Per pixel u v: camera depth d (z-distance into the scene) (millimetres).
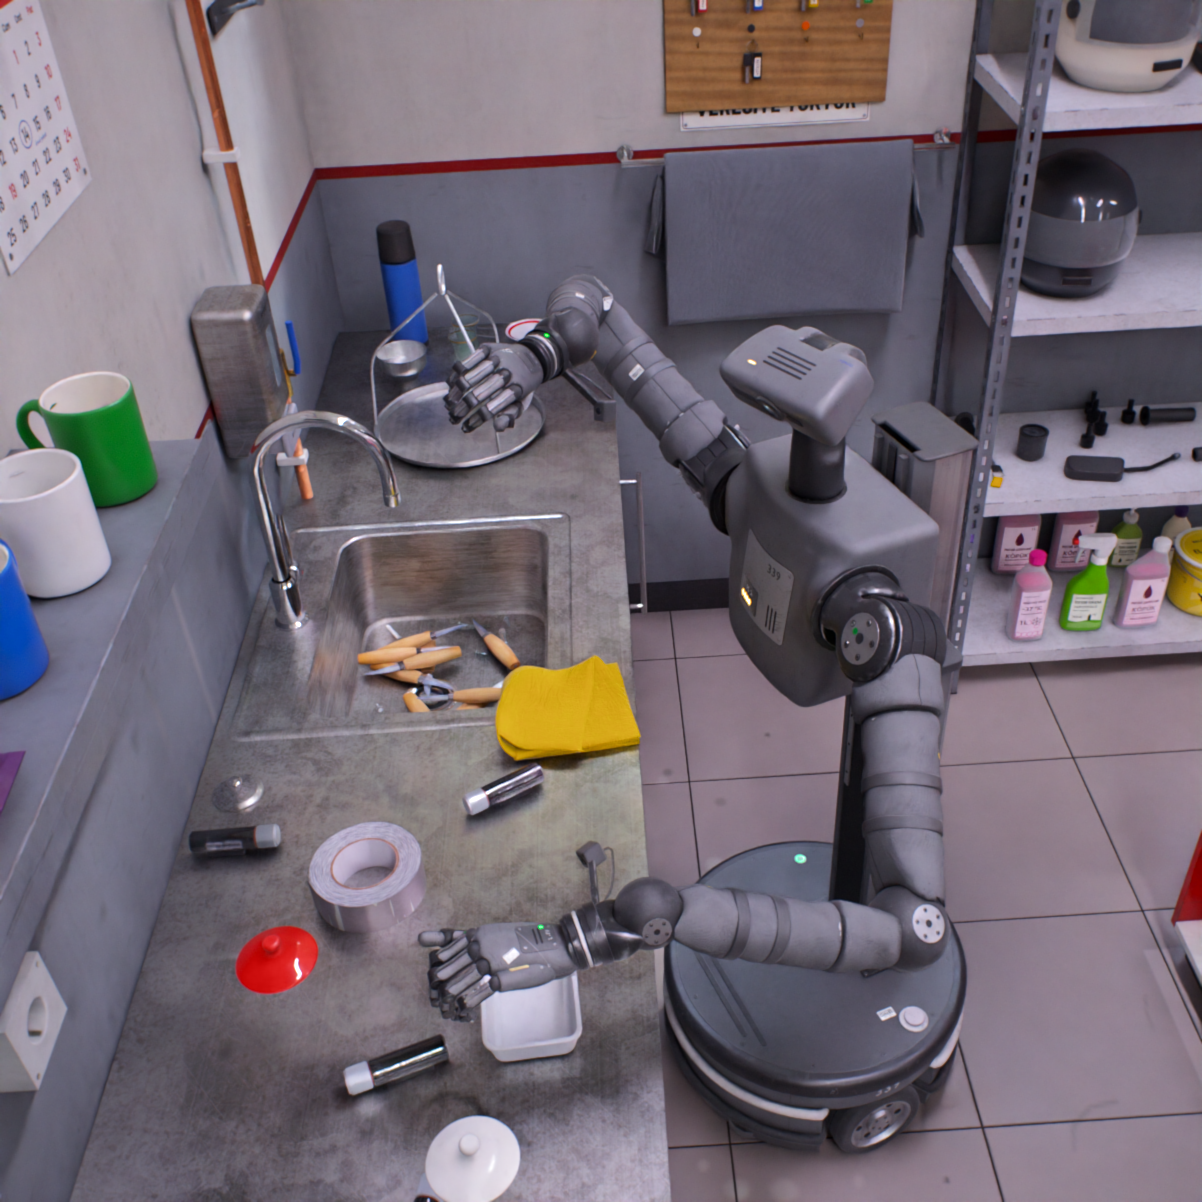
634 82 2628
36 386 1316
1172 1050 2367
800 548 1606
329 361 2736
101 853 1408
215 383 1852
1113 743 3005
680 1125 2288
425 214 2775
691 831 2841
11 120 1288
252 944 1355
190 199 1856
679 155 2646
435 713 1817
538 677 1816
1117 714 3083
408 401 2552
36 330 1323
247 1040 1408
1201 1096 2293
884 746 1453
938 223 2842
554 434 2433
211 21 1991
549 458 2364
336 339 2822
